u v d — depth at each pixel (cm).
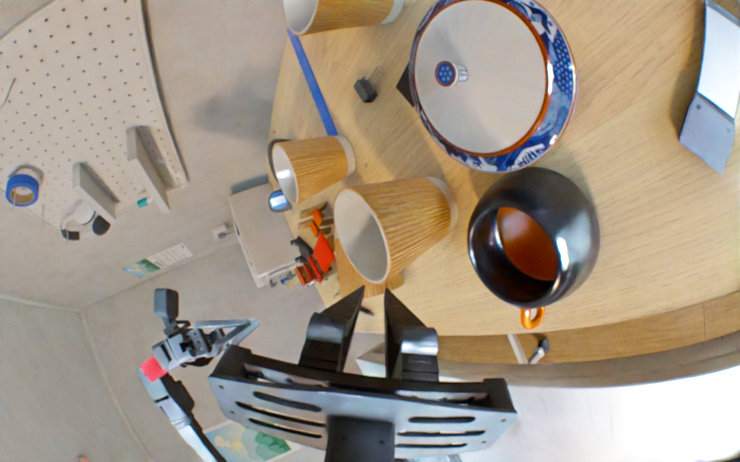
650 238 13.5
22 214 35.1
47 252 56.1
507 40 10.9
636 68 10.2
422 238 27.1
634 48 9.6
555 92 10.7
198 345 31.7
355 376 12.2
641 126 11.7
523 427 25.8
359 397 9.8
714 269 8.5
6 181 22.6
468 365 37.7
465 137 16.2
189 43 39.8
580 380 18.9
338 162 42.8
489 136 14.7
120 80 33.9
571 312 21.5
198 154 76.7
